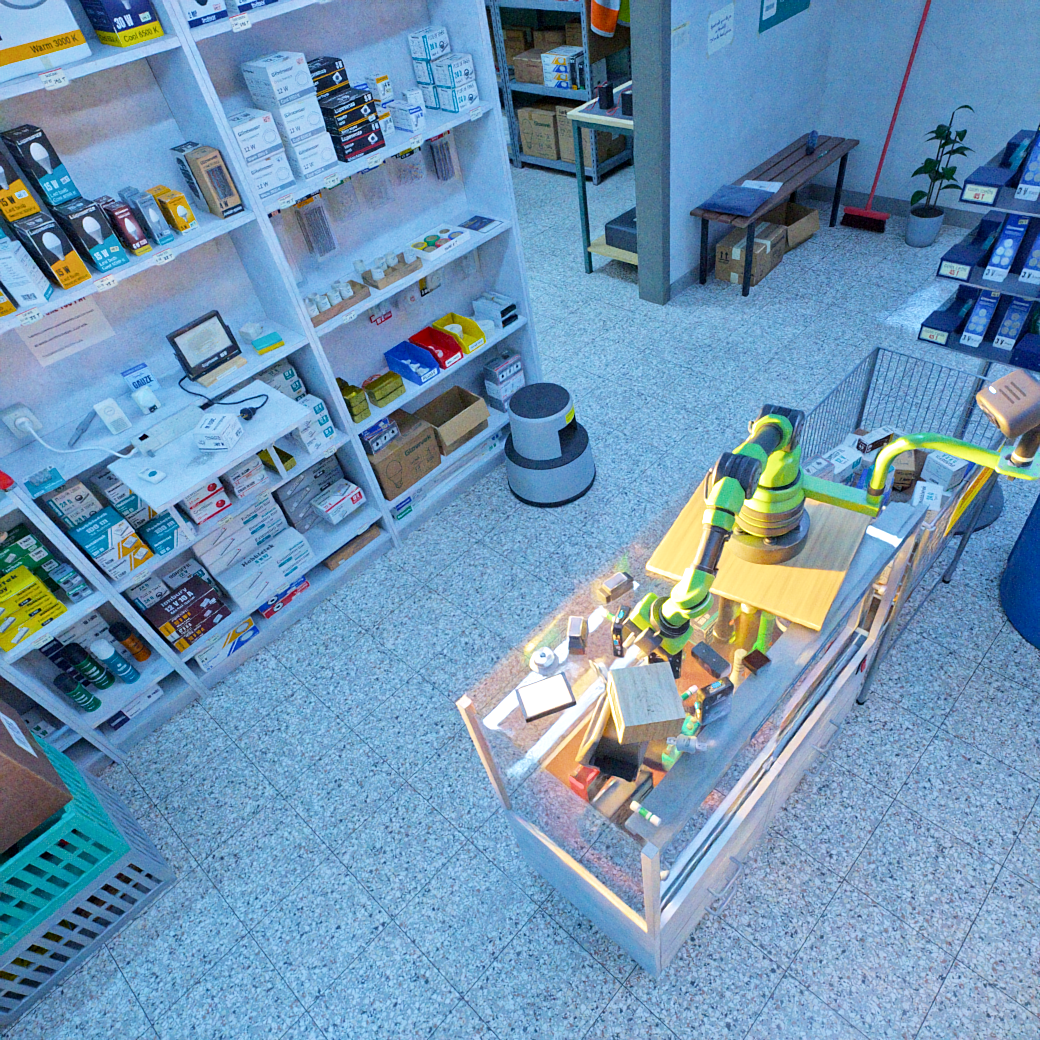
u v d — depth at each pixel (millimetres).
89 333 2003
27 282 1672
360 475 2712
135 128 1875
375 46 2225
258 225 1985
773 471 1309
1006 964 1761
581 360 3756
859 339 3583
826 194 4599
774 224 4078
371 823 2202
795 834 2026
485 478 3219
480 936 1948
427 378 2690
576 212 4988
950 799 2038
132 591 2407
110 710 2332
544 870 1876
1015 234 2017
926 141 3817
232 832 2236
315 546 2733
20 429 1942
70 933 1953
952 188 3883
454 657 2584
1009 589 2377
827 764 2151
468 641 2624
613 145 5267
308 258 2369
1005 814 1994
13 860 1719
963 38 3686
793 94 4047
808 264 4134
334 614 2789
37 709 2370
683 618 1081
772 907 1908
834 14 3992
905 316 3667
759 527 1392
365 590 2854
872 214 4212
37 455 1975
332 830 2202
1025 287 2043
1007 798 2022
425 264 2479
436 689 2501
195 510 2265
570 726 2343
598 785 1417
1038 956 1765
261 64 1876
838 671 1896
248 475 2347
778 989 1782
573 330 3963
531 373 3148
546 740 2319
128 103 1843
